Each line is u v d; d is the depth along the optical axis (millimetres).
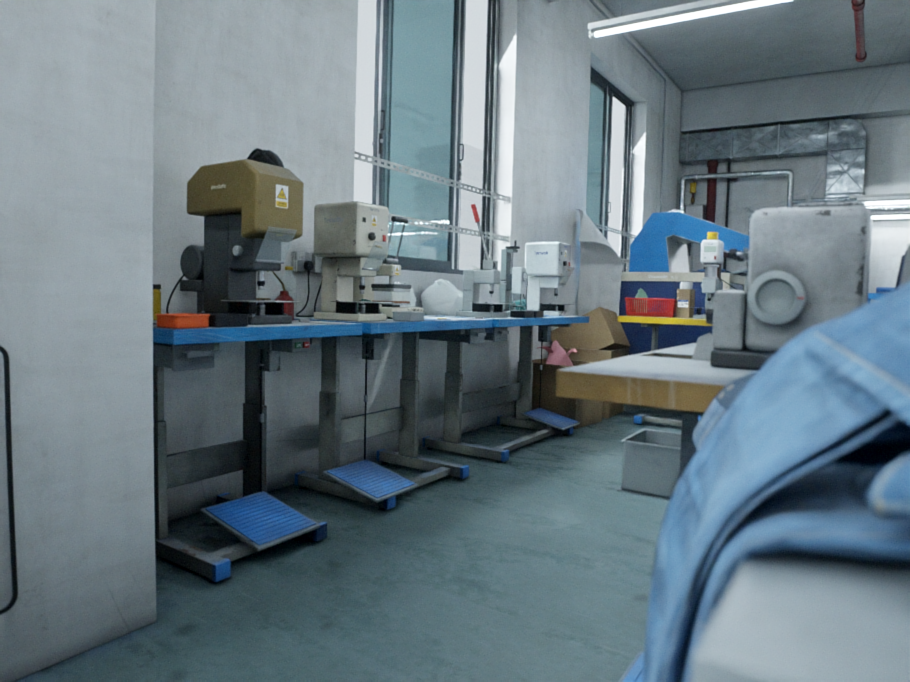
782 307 1000
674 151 7817
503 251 3912
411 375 3191
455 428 3535
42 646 1411
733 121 7631
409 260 3768
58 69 1373
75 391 1450
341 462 3169
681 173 8141
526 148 4593
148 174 1566
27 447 1369
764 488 398
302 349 2126
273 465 2805
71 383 1441
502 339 3290
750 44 6409
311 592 1857
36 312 1370
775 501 432
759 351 1056
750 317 1050
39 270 1370
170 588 1846
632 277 5206
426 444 3637
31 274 1357
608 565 2104
